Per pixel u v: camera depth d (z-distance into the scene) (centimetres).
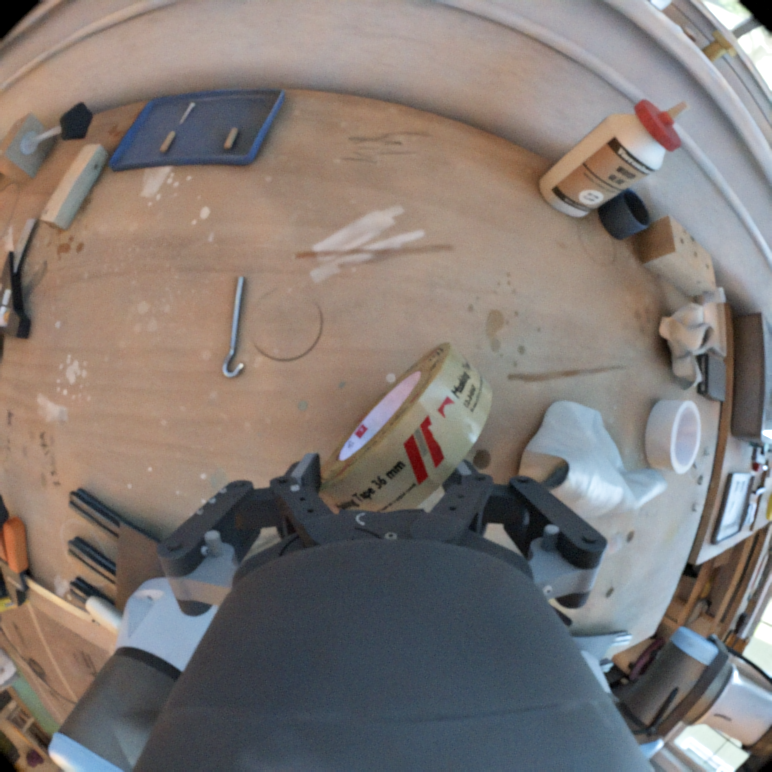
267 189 24.4
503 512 12.0
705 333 29.6
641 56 9.8
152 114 20.6
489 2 11.1
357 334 26.2
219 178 23.4
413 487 14.0
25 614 72.9
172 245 23.0
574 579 7.1
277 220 24.7
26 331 18.8
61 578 20.0
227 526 9.4
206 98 21.8
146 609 17.5
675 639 17.9
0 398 18.2
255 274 24.6
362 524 9.4
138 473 22.9
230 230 24.0
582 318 30.4
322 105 24.9
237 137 23.1
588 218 30.8
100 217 20.9
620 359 31.7
